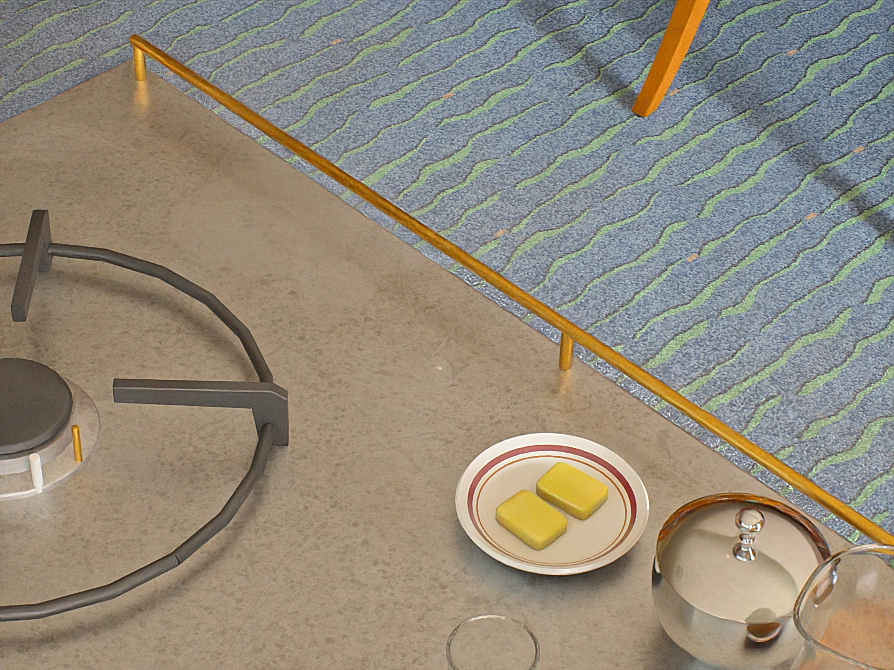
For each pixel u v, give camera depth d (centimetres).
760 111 293.8
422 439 127.7
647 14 310.1
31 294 131.2
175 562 118.0
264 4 309.4
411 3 310.6
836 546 122.3
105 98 151.3
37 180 144.4
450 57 301.1
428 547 121.4
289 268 138.6
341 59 300.1
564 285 266.5
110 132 148.5
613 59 301.8
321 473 125.4
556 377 131.8
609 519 122.3
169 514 122.8
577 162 284.5
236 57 299.8
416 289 137.4
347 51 301.5
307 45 302.3
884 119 293.3
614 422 129.1
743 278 268.4
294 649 115.9
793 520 114.3
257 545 121.2
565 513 122.5
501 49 302.8
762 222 276.5
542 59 301.3
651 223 275.7
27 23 304.5
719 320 262.6
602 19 308.9
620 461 124.5
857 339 260.7
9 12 306.3
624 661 115.9
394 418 128.9
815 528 114.8
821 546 113.6
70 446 125.4
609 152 286.3
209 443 126.9
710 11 311.1
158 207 142.7
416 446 127.2
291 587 119.0
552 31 306.4
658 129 290.2
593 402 130.3
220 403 124.8
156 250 139.5
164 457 126.0
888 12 312.2
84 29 303.7
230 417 128.6
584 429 128.6
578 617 118.0
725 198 279.8
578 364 132.7
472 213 276.2
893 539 118.2
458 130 288.9
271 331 134.2
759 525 111.3
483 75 298.2
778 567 111.5
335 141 286.5
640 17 309.5
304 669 114.9
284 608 117.9
